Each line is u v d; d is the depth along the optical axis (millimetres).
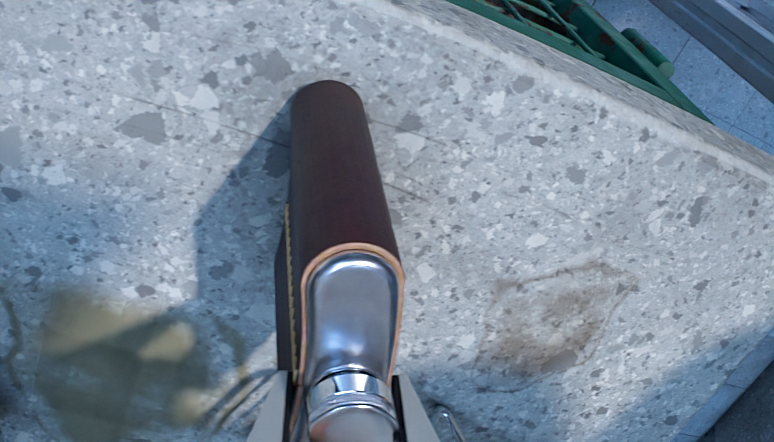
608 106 298
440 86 281
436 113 288
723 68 1278
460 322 355
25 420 357
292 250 257
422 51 272
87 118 268
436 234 322
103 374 344
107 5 245
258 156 288
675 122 319
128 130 274
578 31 500
